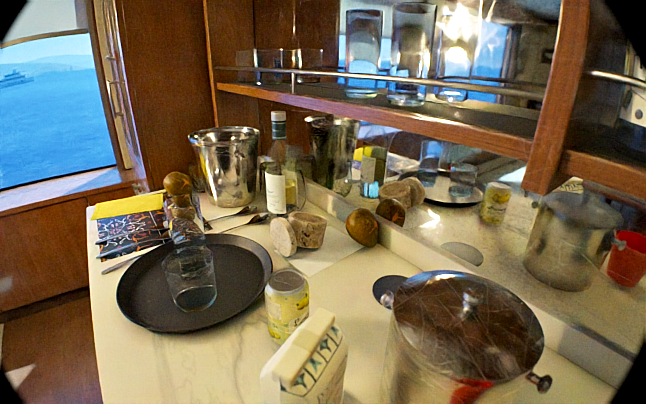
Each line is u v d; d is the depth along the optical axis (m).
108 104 1.664
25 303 1.548
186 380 0.412
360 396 0.398
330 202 0.859
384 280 0.608
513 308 0.312
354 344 0.477
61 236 1.569
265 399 0.292
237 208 0.904
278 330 0.449
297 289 0.428
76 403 1.171
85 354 1.415
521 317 0.300
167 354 0.450
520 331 0.284
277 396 0.271
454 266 0.576
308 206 0.920
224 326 0.506
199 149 0.812
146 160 0.984
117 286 0.551
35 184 1.643
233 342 0.477
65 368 1.325
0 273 1.416
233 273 0.626
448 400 0.275
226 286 0.590
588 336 0.398
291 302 0.424
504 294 0.333
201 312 0.527
